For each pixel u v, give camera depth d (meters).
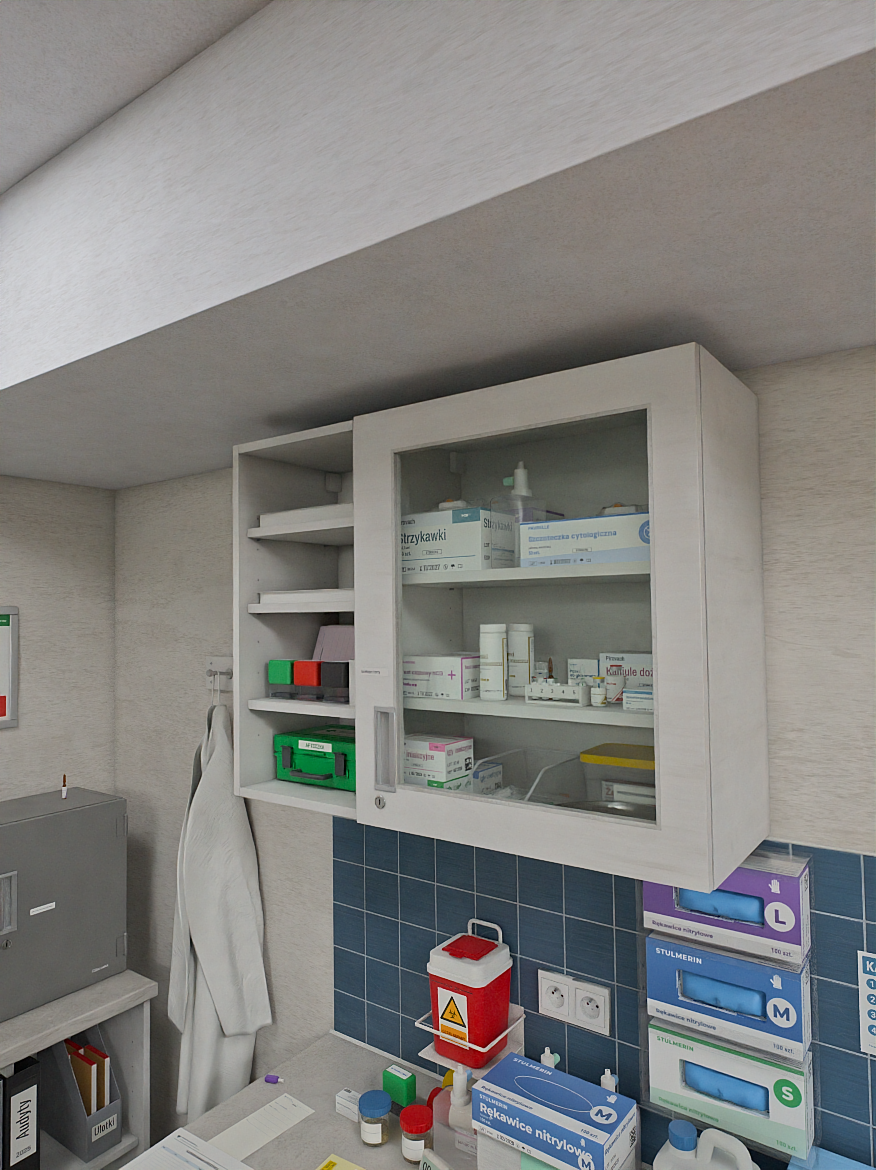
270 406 1.446
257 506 1.579
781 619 1.221
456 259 0.857
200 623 2.098
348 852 1.747
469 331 1.076
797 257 0.863
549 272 0.893
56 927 1.895
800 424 1.211
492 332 1.081
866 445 1.155
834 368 1.184
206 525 2.092
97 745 2.291
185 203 1.018
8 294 1.311
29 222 1.272
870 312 1.026
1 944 1.789
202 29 0.968
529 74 0.709
